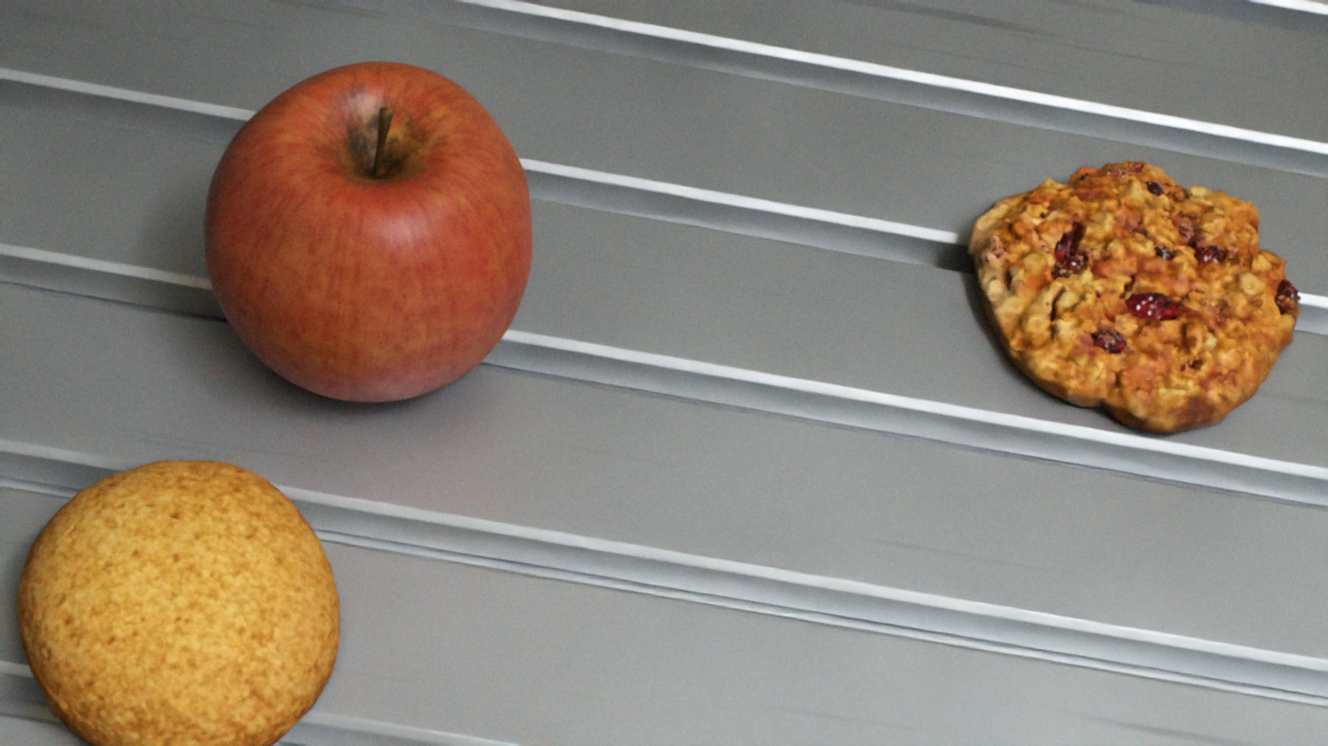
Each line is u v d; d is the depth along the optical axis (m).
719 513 0.461
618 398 0.474
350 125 0.438
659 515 0.459
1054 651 0.467
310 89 0.436
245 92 0.508
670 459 0.467
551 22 0.537
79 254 0.477
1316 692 0.467
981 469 0.476
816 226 0.513
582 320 0.484
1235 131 0.542
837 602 0.460
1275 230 0.525
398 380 0.443
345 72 0.440
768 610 0.464
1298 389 0.499
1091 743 0.442
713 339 0.486
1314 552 0.475
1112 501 0.476
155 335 0.468
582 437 0.467
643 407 0.474
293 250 0.424
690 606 0.448
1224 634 0.460
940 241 0.512
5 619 0.427
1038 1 0.558
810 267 0.501
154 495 0.419
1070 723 0.444
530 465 0.462
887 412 0.486
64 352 0.463
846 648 0.447
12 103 0.510
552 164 0.508
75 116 0.511
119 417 0.456
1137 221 0.502
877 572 0.458
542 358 0.485
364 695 0.428
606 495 0.460
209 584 0.408
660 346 0.483
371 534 0.459
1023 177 0.524
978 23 0.551
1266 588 0.468
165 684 0.401
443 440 0.463
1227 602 0.465
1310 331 0.523
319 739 0.430
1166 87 0.546
